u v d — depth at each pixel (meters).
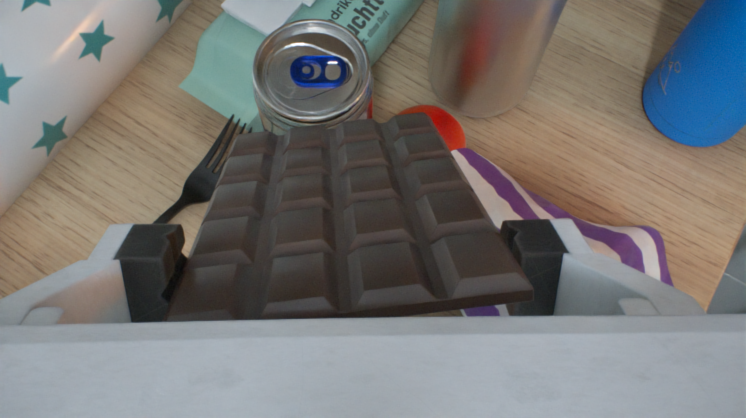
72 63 0.427
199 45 0.452
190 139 0.465
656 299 0.114
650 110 0.462
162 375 0.086
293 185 0.175
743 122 0.431
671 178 0.454
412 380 0.085
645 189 0.451
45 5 0.417
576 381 0.085
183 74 0.485
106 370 0.087
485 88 0.428
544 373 0.087
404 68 0.488
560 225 0.141
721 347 0.091
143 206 0.446
